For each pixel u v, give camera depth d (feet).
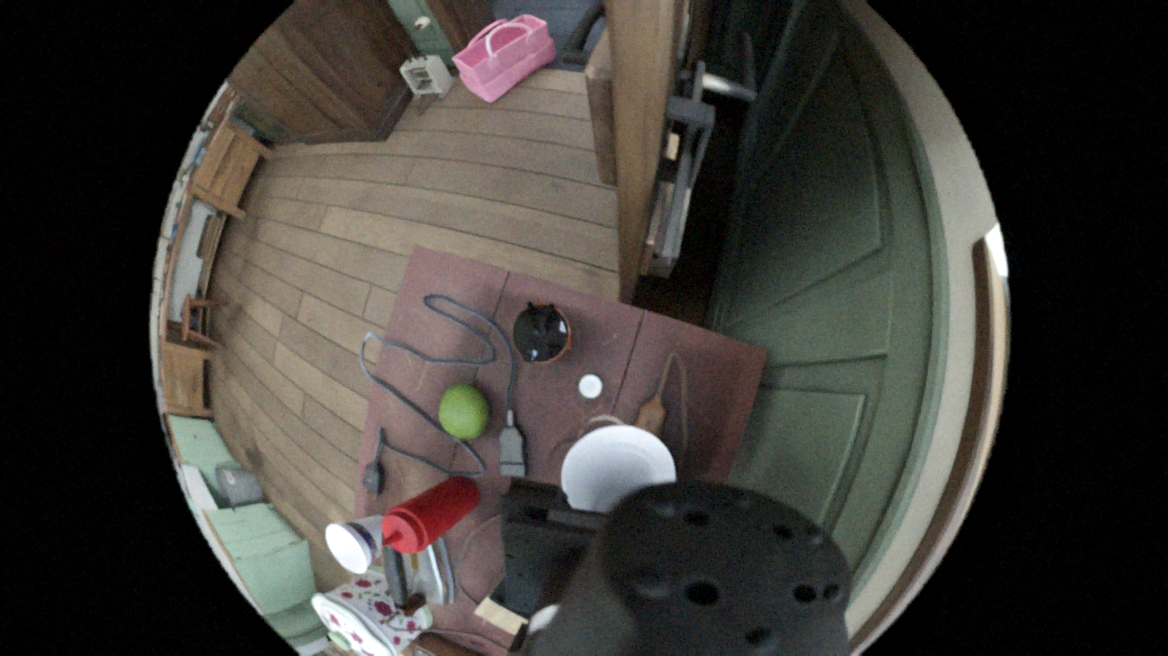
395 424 1.611
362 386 4.300
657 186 1.186
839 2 0.589
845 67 0.994
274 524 3.692
